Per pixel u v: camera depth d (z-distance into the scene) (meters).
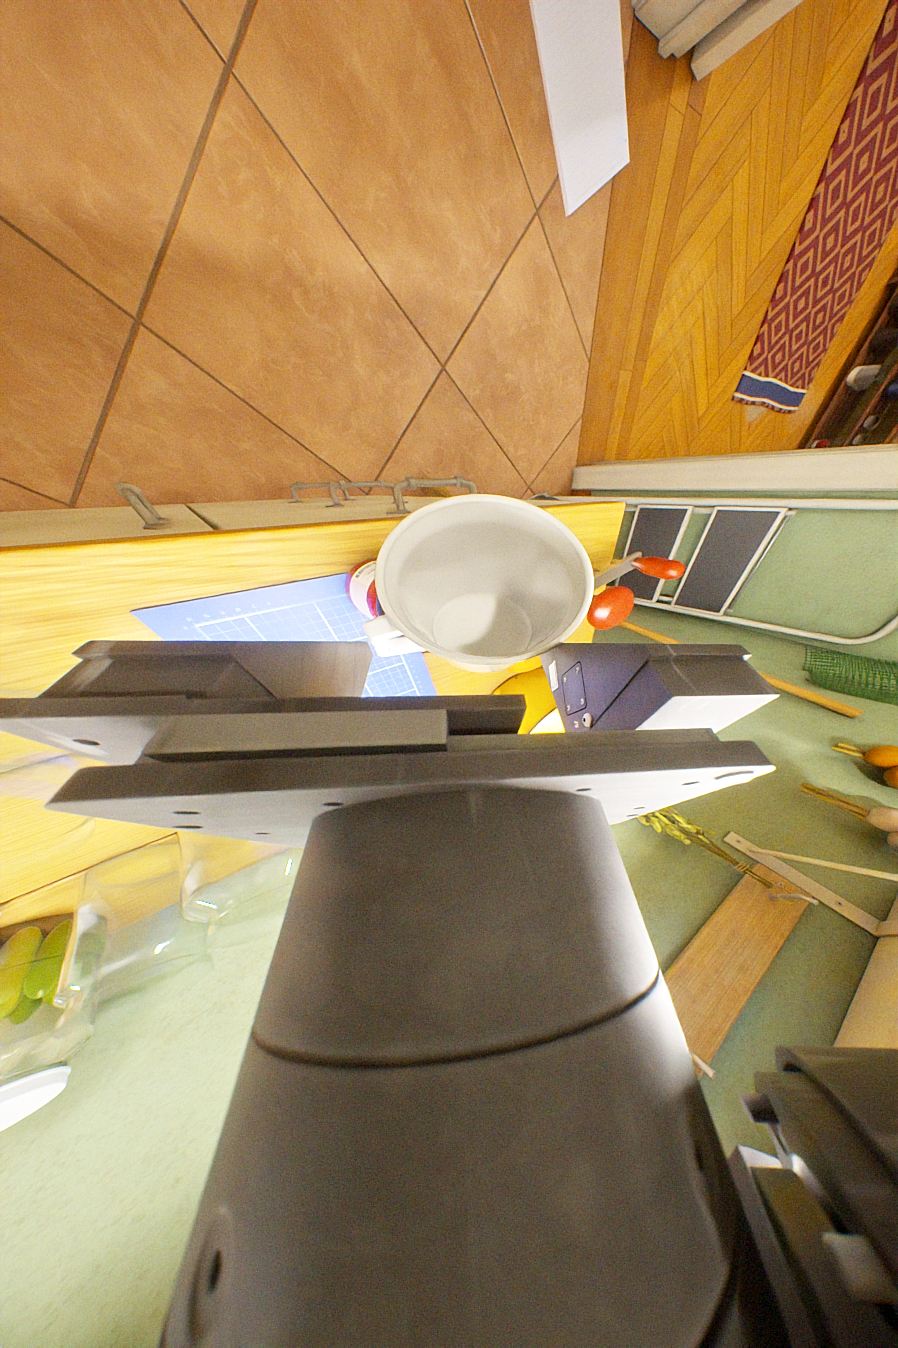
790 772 0.546
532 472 1.086
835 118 0.902
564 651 0.125
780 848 0.436
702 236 0.908
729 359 1.236
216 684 0.055
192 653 0.057
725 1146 0.244
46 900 0.294
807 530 0.818
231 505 0.523
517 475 1.063
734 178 0.861
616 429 1.159
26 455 0.549
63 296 0.482
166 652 0.056
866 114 0.935
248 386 0.633
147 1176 0.239
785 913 0.359
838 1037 0.285
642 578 1.113
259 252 0.547
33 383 0.512
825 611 0.881
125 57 0.409
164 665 0.057
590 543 0.388
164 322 0.540
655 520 0.975
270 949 0.354
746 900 0.370
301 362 0.651
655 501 0.947
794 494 0.799
